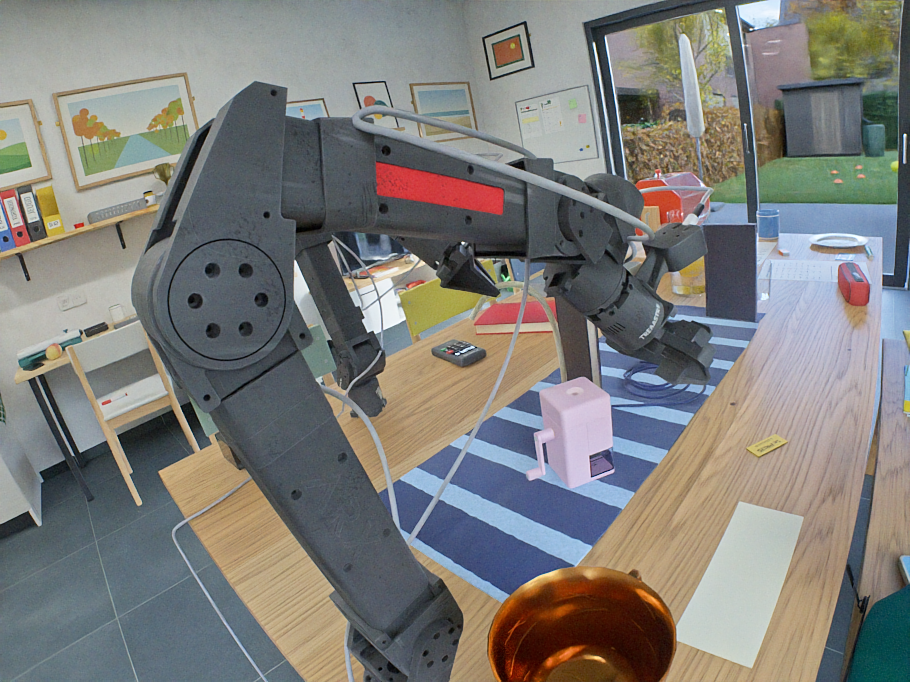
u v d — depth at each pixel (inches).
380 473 27.50
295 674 44.93
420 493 24.90
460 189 11.06
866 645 15.70
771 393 26.62
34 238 82.80
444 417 32.41
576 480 22.74
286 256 7.80
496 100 174.75
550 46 150.73
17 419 89.98
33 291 90.60
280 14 121.77
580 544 19.38
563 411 21.46
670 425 25.97
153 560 65.33
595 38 142.01
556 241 13.39
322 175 8.67
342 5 134.53
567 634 10.25
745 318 36.93
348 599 10.78
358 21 139.33
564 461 22.54
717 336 35.32
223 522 25.18
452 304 62.15
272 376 8.54
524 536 20.54
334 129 8.49
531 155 12.13
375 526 10.52
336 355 33.63
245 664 46.53
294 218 8.64
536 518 21.47
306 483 9.19
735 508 19.11
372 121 8.90
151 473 91.76
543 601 10.04
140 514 77.79
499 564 19.27
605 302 15.87
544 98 160.10
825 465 19.74
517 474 24.87
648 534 19.13
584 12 137.46
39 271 91.08
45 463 94.82
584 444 22.24
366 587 10.53
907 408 37.10
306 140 8.37
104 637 50.73
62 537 72.84
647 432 25.90
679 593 15.93
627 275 16.26
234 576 20.95
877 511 28.46
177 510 77.77
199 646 49.24
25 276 88.73
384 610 10.98
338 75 137.85
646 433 25.84
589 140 154.84
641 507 20.75
